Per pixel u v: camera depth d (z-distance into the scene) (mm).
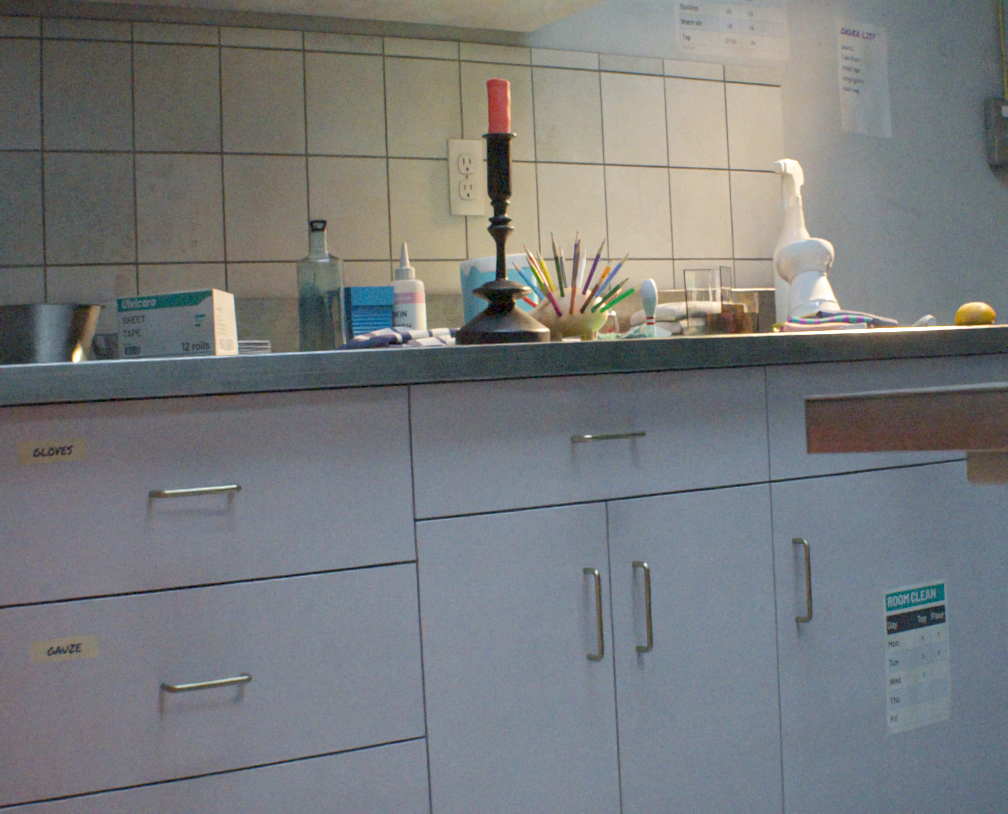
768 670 2372
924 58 3499
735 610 2338
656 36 3059
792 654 2401
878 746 2502
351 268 2656
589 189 2946
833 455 2463
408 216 2723
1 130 2310
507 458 2119
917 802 2551
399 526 2021
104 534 1793
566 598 2166
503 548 2110
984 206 3597
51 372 1737
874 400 981
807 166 3277
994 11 3649
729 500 2338
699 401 2312
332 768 1952
